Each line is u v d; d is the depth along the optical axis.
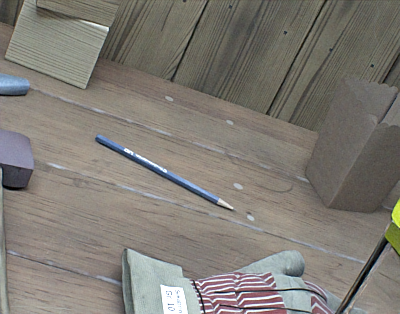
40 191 0.795
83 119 0.929
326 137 0.991
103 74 1.030
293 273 0.788
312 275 0.861
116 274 0.743
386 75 1.110
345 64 1.097
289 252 0.793
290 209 0.949
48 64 0.967
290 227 0.918
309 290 0.749
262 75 1.098
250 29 1.066
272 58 1.087
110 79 1.027
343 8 1.059
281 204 0.950
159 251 0.793
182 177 0.913
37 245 0.733
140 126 0.965
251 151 1.021
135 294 0.690
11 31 1.026
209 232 0.850
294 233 0.912
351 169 0.952
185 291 0.715
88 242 0.763
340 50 1.087
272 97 1.114
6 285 0.650
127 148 0.917
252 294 0.732
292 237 0.904
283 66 1.093
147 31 1.059
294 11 1.057
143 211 0.835
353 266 0.905
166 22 1.055
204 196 0.895
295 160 1.047
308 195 0.990
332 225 0.957
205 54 1.079
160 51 1.073
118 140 0.923
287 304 0.734
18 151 0.776
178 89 1.077
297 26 1.067
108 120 0.948
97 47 0.957
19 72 0.955
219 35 1.067
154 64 1.081
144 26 1.055
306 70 1.098
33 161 0.777
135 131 0.952
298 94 1.114
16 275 0.693
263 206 0.931
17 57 0.964
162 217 0.839
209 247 0.830
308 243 0.907
